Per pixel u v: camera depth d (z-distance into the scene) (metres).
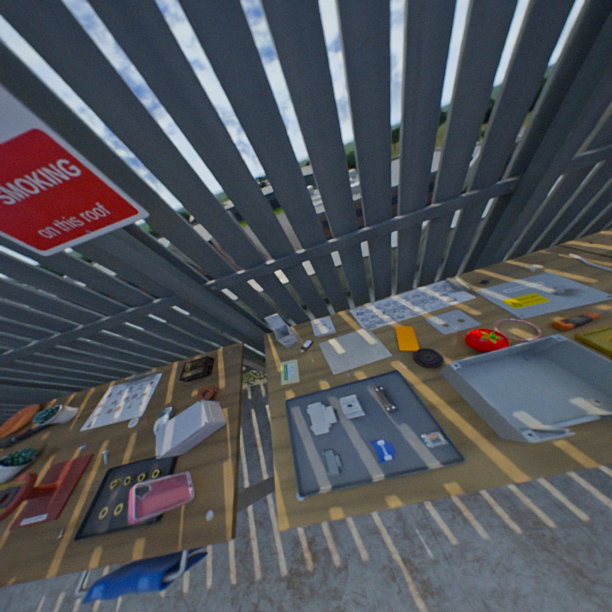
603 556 0.593
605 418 0.337
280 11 0.286
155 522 0.426
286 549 0.794
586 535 0.626
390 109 0.399
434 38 0.335
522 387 0.421
